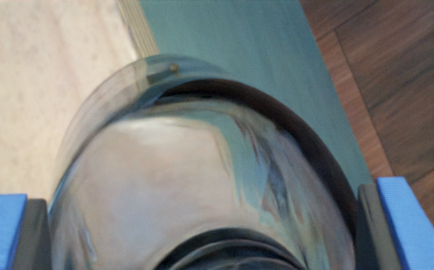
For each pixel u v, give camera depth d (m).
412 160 1.300
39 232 0.096
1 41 0.434
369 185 0.102
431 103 1.287
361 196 0.100
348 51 1.300
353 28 1.296
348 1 1.293
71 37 0.428
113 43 0.424
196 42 0.633
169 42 0.570
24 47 0.432
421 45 1.281
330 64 1.306
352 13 1.294
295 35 1.073
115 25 0.423
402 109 1.295
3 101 0.437
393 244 0.093
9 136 0.438
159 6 0.580
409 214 0.095
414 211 0.096
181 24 0.614
